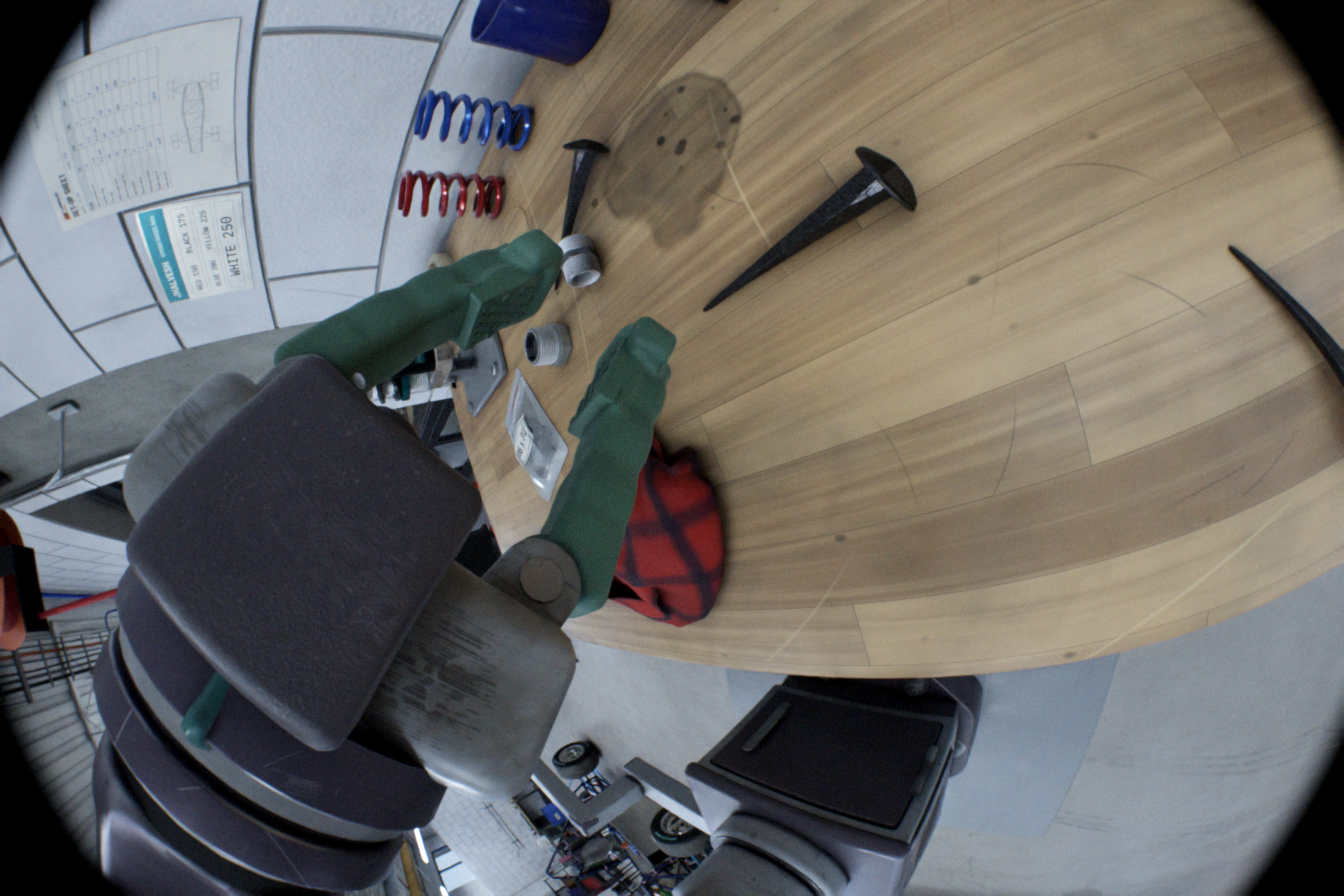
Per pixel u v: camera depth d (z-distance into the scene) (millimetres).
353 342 73
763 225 193
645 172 238
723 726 1780
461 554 2777
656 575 263
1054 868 542
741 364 223
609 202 267
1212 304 57
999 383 134
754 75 167
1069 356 111
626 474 105
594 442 107
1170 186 56
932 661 173
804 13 134
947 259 137
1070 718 214
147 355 276
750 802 231
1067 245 100
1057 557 124
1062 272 105
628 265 268
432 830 7729
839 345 182
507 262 116
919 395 161
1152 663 483
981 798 278
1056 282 108
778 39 150
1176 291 69
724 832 221
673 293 246
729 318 222
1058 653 123
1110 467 104
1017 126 96
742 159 190
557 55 239
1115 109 61
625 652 2261
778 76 159
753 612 256
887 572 186
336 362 69
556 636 61
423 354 395
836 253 171
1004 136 102
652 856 2082
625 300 277
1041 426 124
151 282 205
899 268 153
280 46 126
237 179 216
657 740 2321
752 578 251
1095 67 57
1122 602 100
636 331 128
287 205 303
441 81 282
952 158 121
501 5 167
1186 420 75
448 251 532
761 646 257
